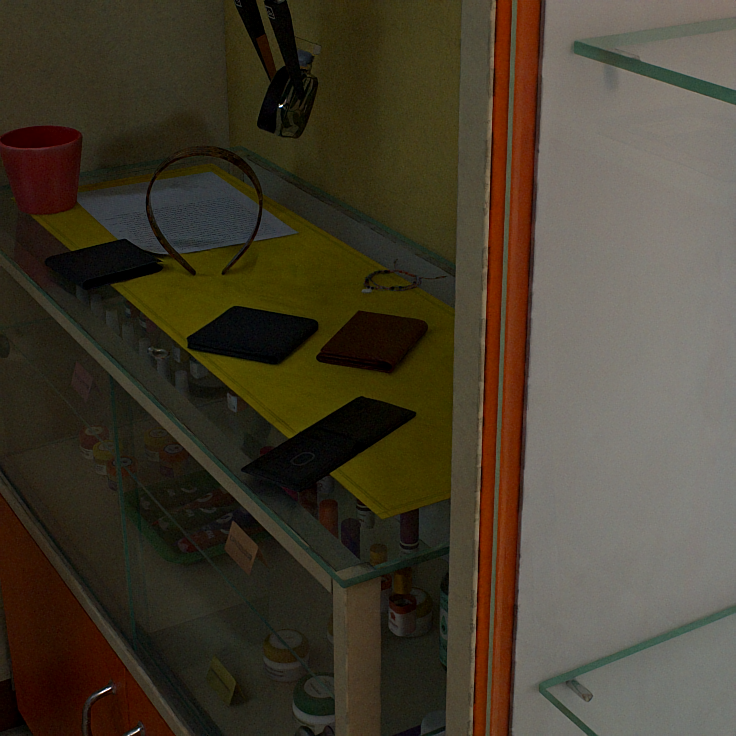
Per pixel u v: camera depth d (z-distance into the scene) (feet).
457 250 2.914
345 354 4.880
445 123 5.614
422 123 5.758
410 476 4.227
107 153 7.077
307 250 5.906
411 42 5.696
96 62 6.879
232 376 4.840
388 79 5.909
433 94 5.642
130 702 5.819
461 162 2.830
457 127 5.547
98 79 6.915
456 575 3.215
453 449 3.103
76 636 6.339
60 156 6.190
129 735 5.708
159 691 5.482
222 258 5.830
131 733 5.712
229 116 7.326
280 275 5.660
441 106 5.611
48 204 6.283
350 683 3.912
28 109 6.794
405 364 4.918
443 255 5.841
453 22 5.413
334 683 3.975
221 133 7.353
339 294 5.482
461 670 3.292
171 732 5.422
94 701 5.944
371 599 3.838
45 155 6.155
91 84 6.906
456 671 3.314
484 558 3.146
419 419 4.552
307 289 5.528
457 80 5.476
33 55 6.712
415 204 5.942
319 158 6.583
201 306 5.383
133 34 6.922
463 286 2.924
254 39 5.845
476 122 2.755
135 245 5.843
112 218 6.266
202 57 7.147
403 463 4.297
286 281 5.603
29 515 6.649
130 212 6.336
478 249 2.846
